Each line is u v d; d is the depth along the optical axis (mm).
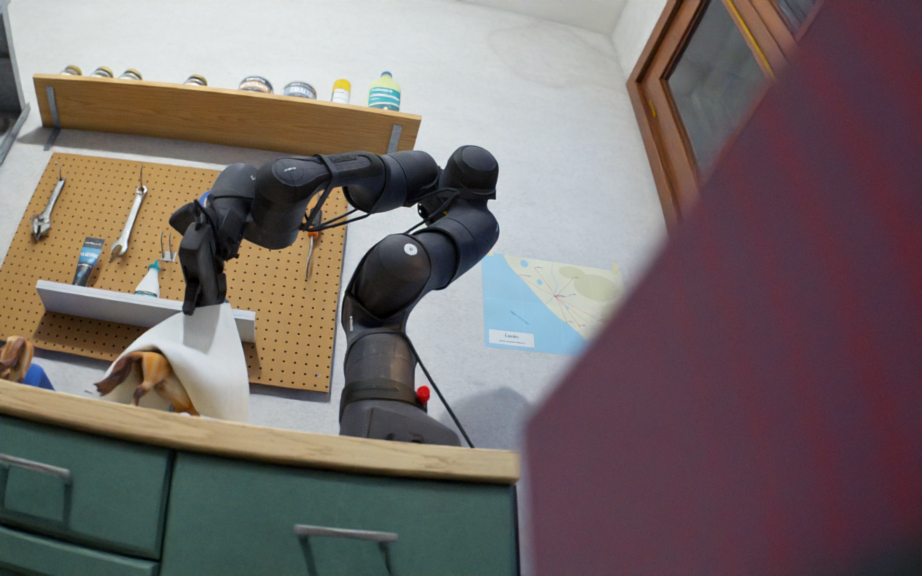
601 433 175
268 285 1597
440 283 1170
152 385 868
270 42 2179
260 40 2175
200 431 781
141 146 1778
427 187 1335
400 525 790
